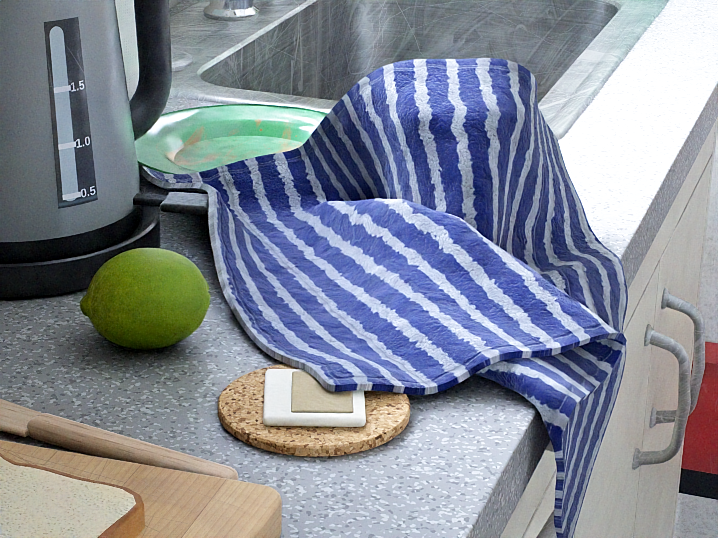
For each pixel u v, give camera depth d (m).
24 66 1.020
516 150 1.090
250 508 0.783
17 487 0.769
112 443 0.861
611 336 0.984
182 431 0.897
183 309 0.964
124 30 1.293
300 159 1.203
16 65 1.018
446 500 0.839
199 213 1.089
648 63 1.583
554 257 1.118
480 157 1.065
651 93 1.493
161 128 1.315
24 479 0.775
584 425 1.005
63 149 1.041
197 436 0.893
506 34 1.857
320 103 1.433
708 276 2.282
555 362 0.965
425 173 1.077
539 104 1.446
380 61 1.905
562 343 0.969
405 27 1.890
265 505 0.786
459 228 1.039
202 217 1.187
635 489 1.718
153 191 1.233
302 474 0.859
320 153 1.182
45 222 1.048
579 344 0.973
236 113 1.355
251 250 1.109
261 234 1.147
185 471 0.840
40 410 0.915
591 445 1.026
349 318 1.022
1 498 0.759
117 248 1.071
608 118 1.423
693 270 1.934
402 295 1.021
